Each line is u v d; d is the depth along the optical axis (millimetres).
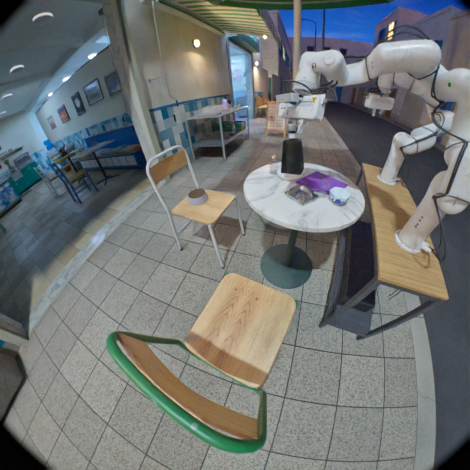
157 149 2074
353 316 793
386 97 606
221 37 2713
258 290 677
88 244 1559
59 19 807
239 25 2063
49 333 803
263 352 497
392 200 703
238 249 1414
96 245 1541
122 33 1024
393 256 471
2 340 509
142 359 259
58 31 1021
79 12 904
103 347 813
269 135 4072
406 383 534
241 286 696
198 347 518
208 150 3427
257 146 3398
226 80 3504
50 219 2070
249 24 1947
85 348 785
